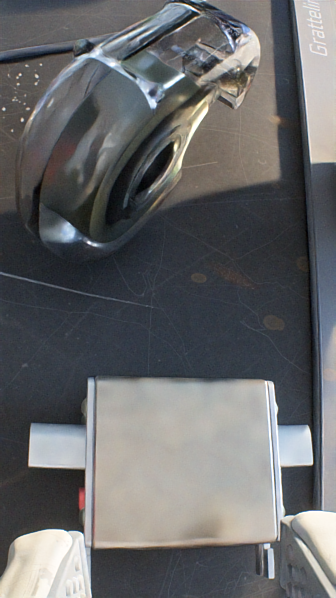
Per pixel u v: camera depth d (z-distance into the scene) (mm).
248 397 137
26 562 79
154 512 121
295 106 227
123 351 167
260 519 125
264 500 127
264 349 176
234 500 126
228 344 174
